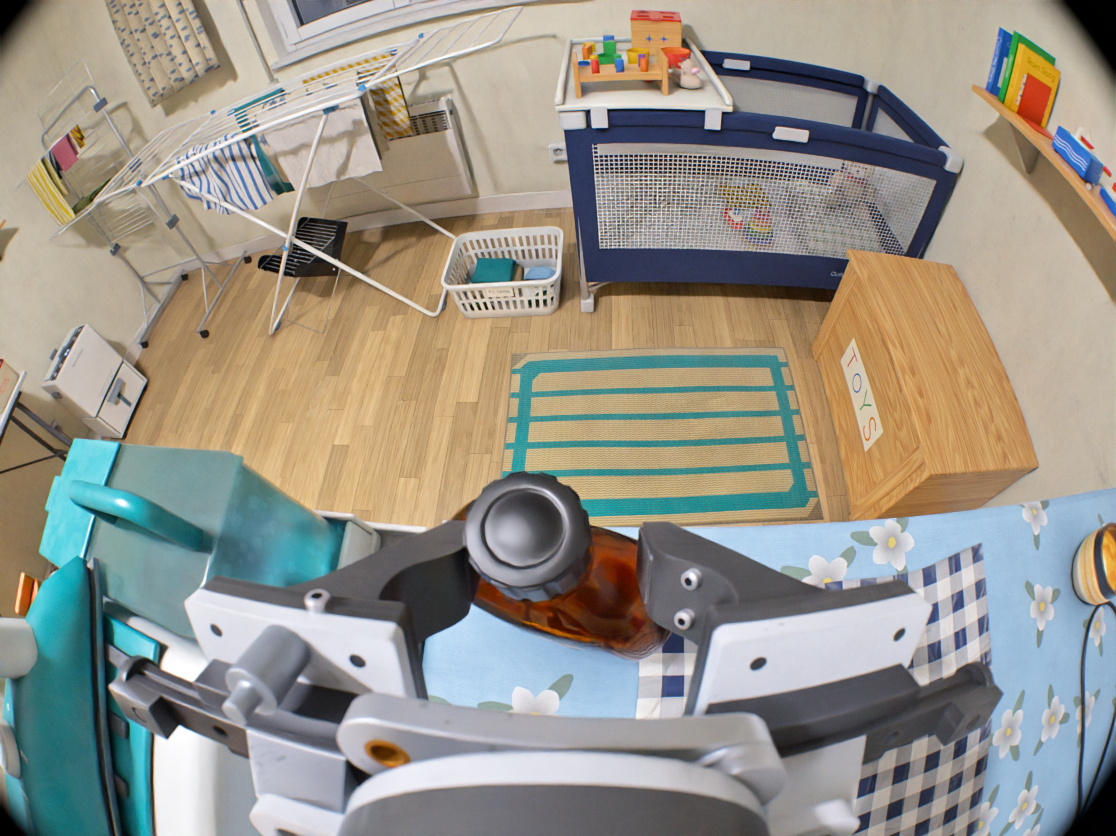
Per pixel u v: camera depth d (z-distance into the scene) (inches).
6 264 38.79
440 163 67.36
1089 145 11.52
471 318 66.13
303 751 2.18
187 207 75.01
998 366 32.37
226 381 68.21
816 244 53.05
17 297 43.23
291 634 2.41
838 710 2.17
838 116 53.47
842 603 2.56
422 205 78.39
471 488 53.01
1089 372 19.81
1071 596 8.17
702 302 62.67
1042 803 4.42
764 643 2.37
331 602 2.70
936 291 37.95
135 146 58.43
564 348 61.39
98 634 6.48
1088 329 19.41
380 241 80.16
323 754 2.19
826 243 48.31
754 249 51.33
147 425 66.76
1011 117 18.00
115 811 4.23
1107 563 7.30
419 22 48.56
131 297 74.47
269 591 2.76
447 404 59.29
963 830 5.61
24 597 6.59
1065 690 6.52
